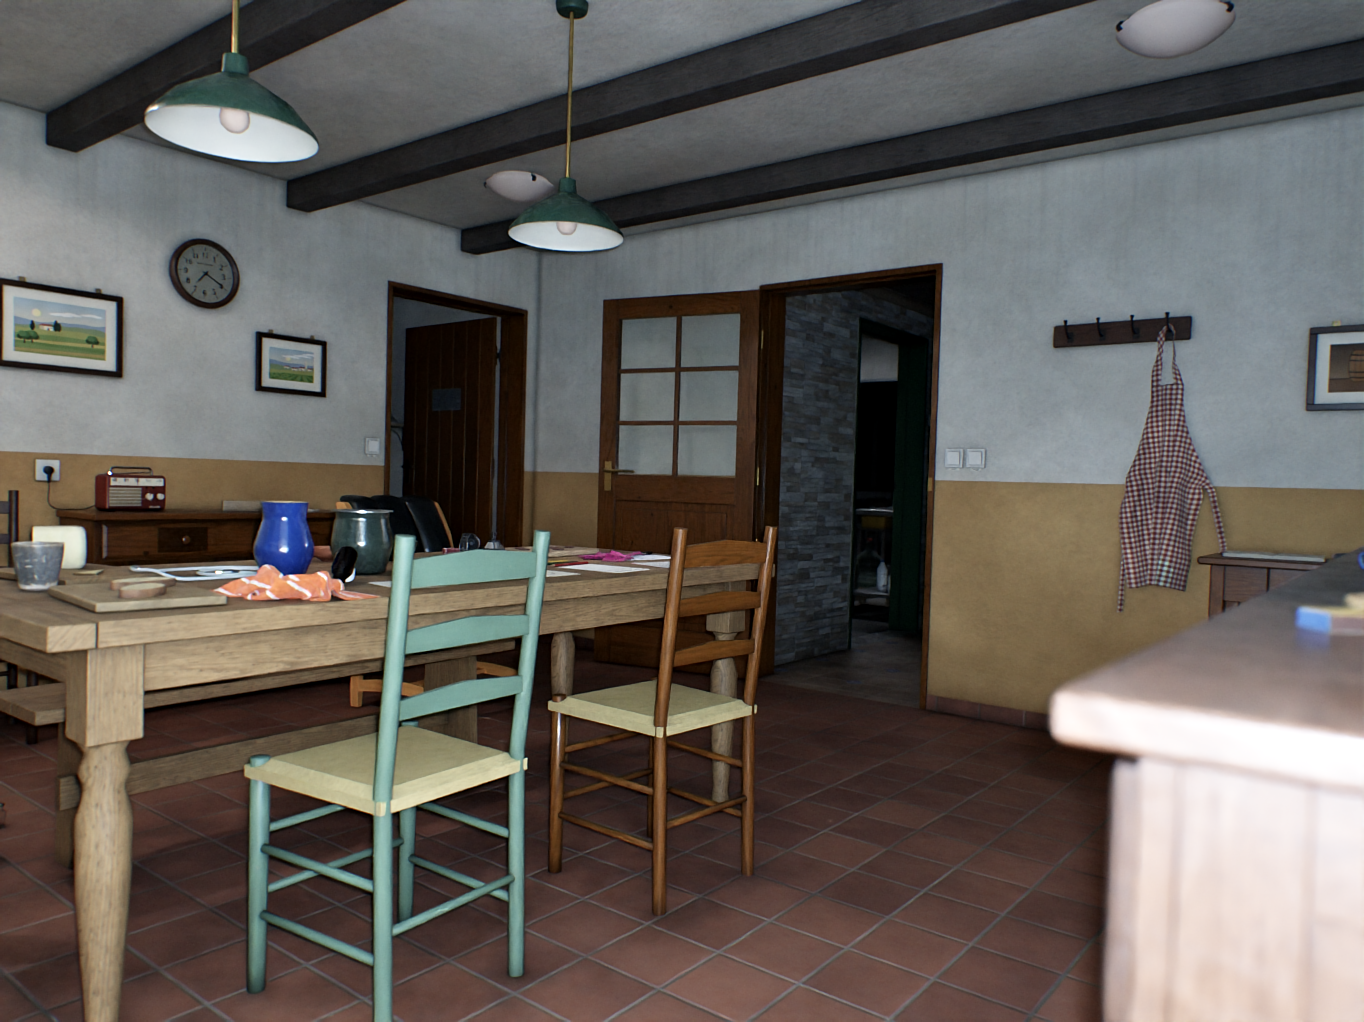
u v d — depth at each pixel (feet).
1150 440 12.500
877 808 10.020
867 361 35.888
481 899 7.582
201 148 7.221
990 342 13.967
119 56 10.893
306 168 14.708
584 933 7.063
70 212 13.003
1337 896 1.431
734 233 16.707
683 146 13.266
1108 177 12.966
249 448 15.081
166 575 6.780
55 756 10.980
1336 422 11.429
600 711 7.774
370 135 13.195
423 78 11.252
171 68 10.540
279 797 9.819
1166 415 12.319
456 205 16.474
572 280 19.098
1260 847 1.490
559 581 7.575
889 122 12.181
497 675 14.780
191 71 10.270
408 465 21.527
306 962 6.527
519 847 6.410
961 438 14.244
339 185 14.457
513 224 9.138
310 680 8.905
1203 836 1.538
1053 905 7.781
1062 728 1.639
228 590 6.131
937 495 14.477
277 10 9.208
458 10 9.587
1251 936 1.499
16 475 12.641
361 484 16.662
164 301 13.997
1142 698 1.594
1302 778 1.434
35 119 12.639
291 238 15.476
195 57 10.206
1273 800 1.479
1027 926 7.390
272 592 5.925
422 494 21.235
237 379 14.886
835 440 19.203
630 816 9.563
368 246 16.573
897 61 10.440
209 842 8.579
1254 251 11.931
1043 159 13.363
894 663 18.421
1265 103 10.292
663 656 7.313
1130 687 1.683
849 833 9.270
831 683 16.366
